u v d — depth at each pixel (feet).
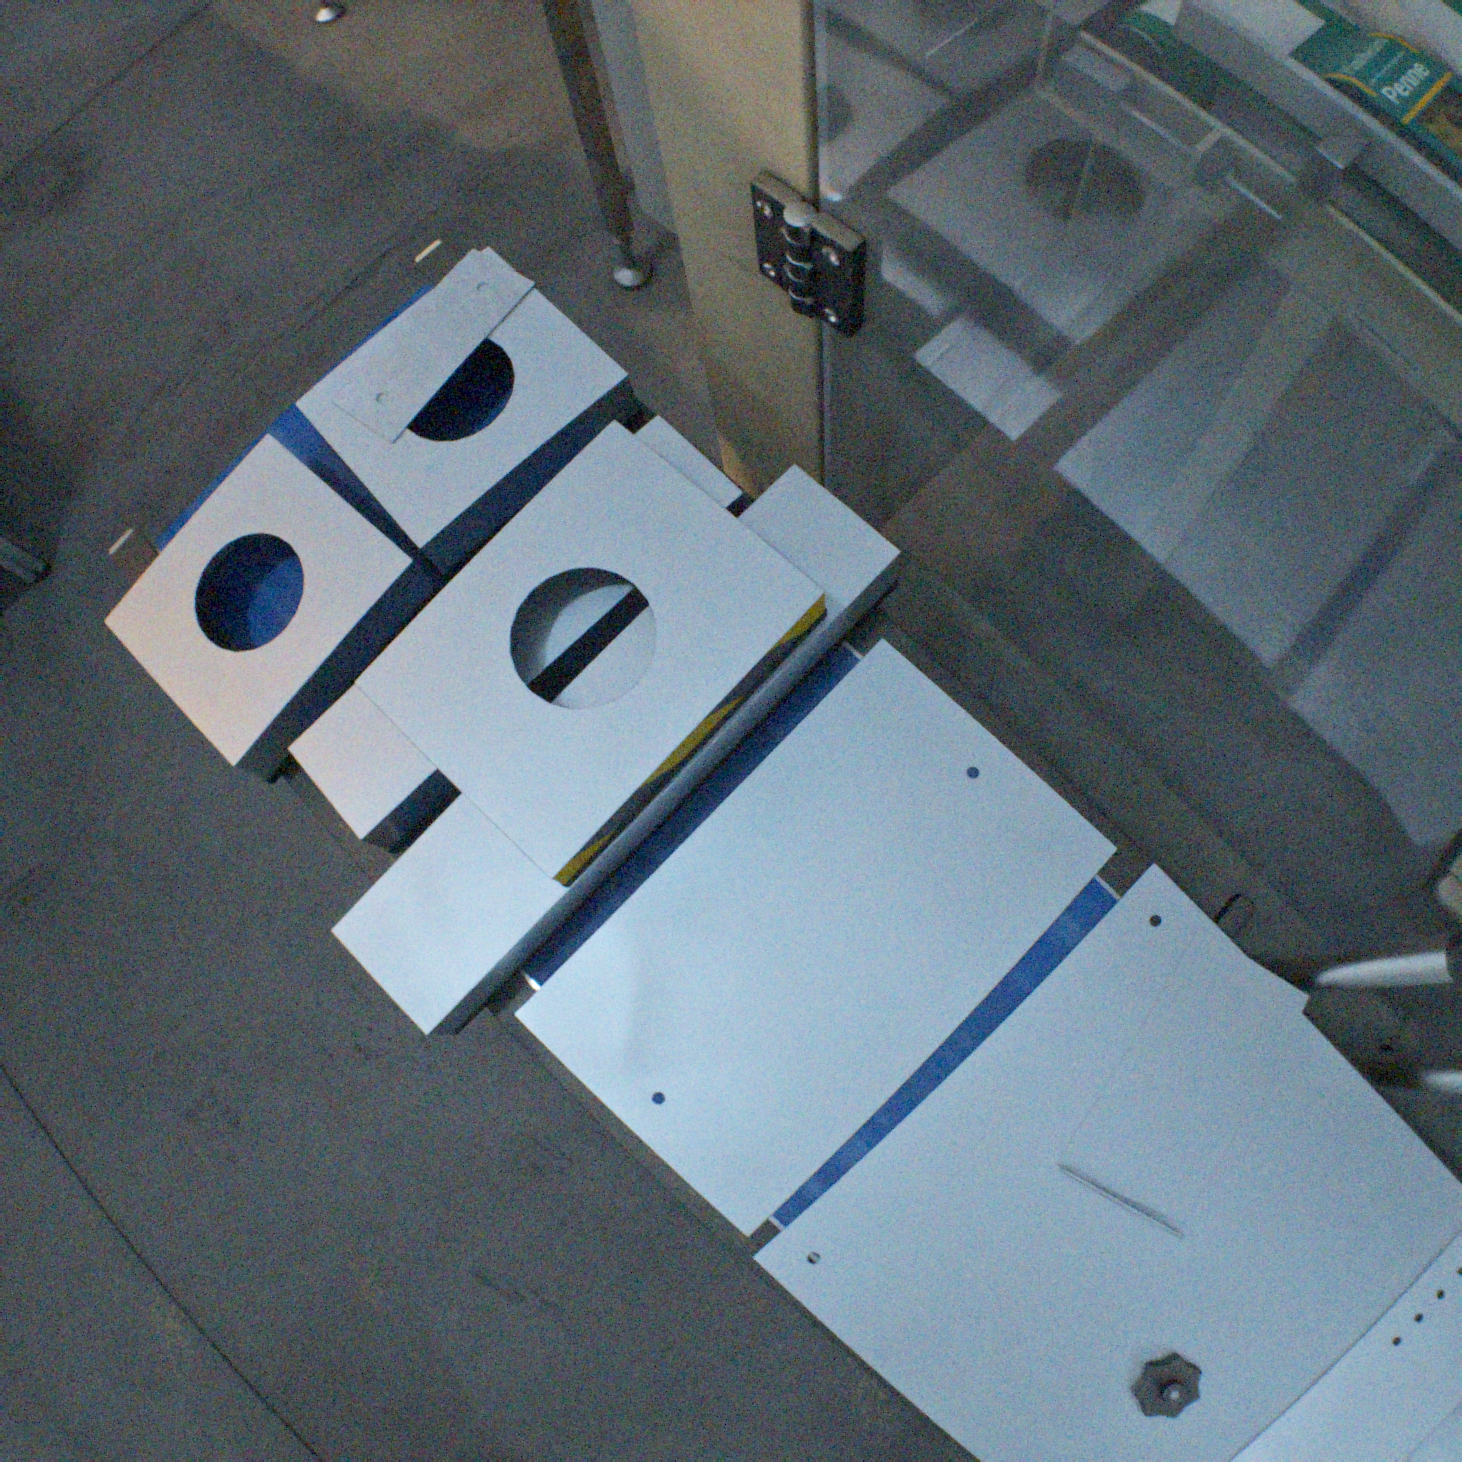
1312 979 2.602
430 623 2.569
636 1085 2.699
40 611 5.636
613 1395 4.611
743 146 2.126
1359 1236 2.475
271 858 5.247
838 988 2.719
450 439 3.104
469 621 2.563
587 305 5.770
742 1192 2.627
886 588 2.867
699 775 2.764
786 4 1.625
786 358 2.855
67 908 5.261
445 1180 4.874
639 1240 4.769
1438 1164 2.495
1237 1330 2.451
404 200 6.030
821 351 2.708
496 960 2.561
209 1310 4.778
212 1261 4.833
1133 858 2.752
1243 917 3.217
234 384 5.839
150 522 5.692
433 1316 4.734
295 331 5.882
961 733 2.831
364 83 6.291
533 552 2.589
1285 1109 2.569
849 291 2.217
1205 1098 2.587
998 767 2.807
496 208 5.962
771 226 2.224
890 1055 2.676
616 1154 4.860
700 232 2.613
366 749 2.687
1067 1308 2.505
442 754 2.501
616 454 2.628
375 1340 4.718
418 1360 4.688
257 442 3.173
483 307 2.921
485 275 2.944
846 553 2.712
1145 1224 2.537
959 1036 2.679
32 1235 4.893
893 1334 2.522
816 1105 2.662
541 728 2.499
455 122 6.142
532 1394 4.629
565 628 2.718
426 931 2.585
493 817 2.464
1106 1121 2.595
